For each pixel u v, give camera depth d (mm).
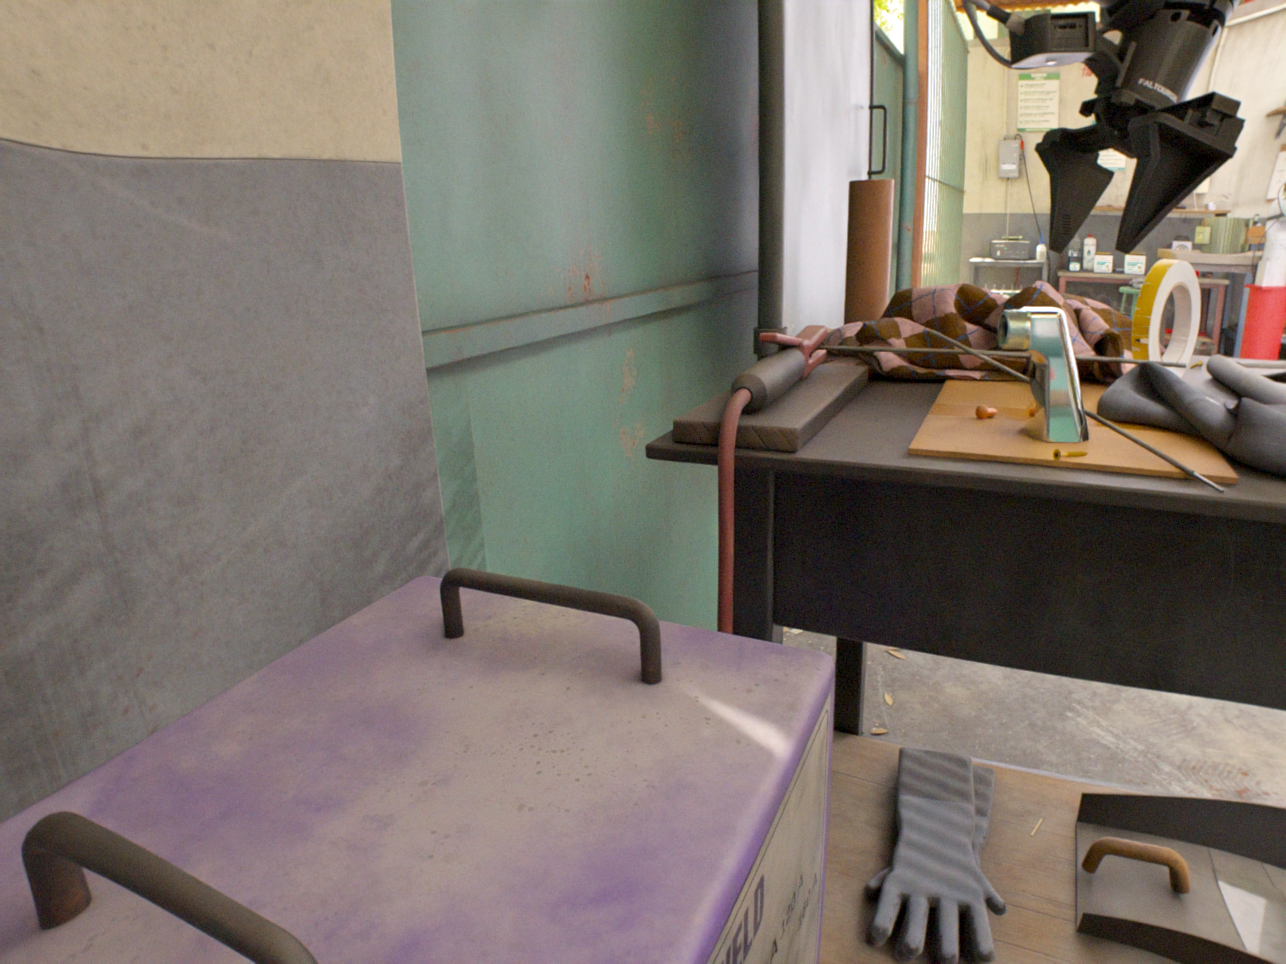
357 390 603
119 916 280
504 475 879
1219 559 499
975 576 576
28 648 396
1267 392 626
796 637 1822
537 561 959
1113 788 1020
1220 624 509
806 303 1452
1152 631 531
